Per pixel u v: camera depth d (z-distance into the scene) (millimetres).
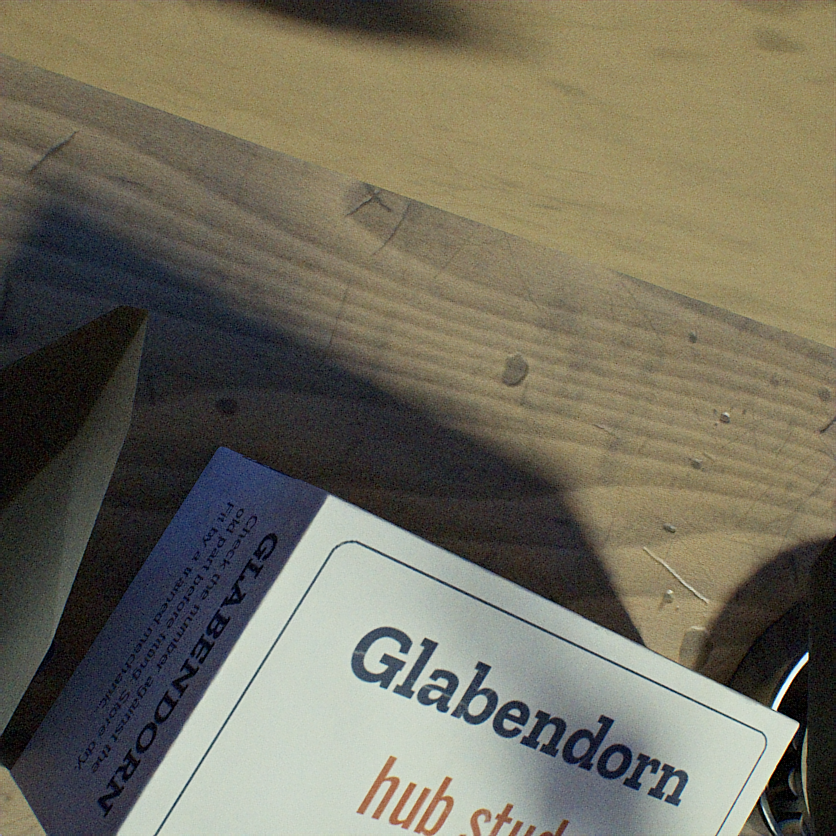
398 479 276
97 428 65
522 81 88
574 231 145
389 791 228
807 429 333
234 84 113
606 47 76
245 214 249
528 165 115
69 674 248
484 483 287
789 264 131
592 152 104
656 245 140
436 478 281
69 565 70
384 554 219
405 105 104
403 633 224
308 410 263
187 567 235
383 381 270
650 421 307
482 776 238
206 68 109
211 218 246
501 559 293
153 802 206
